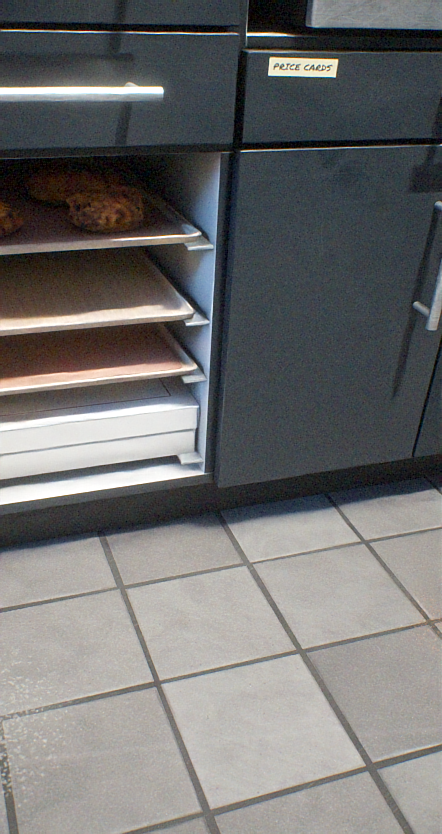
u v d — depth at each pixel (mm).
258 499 1093
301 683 830
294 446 964
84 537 1024
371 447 1006
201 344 890
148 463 985
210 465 965
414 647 881
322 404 937
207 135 704
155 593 940
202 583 958
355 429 978
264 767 743
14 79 630
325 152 749
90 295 888
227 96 689
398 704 812
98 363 894
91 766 737
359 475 1127
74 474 958
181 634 885
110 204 780
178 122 690
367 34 741
